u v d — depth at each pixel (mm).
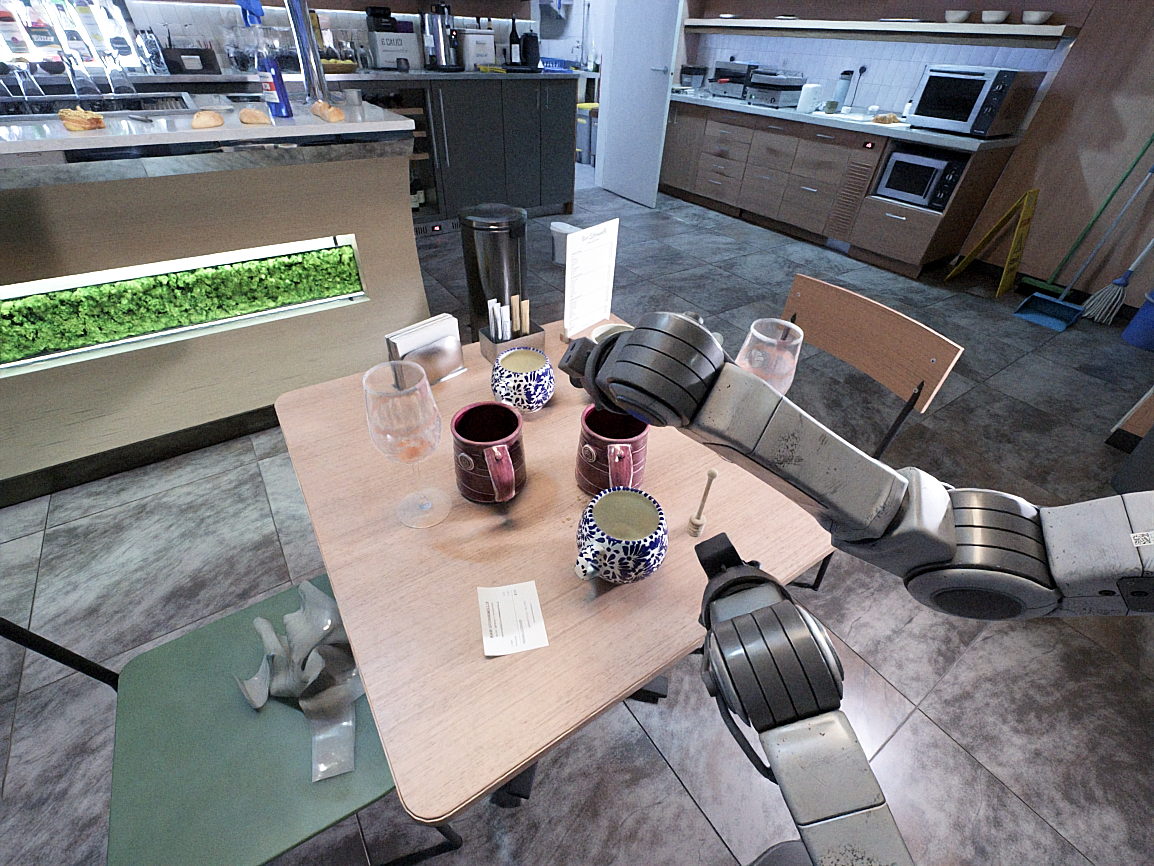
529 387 753
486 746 430
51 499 1600
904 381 1030
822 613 1378
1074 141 2917
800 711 288
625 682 477
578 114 5696
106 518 1544
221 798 637
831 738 278
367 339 2009
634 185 4603
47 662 1197
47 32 2329
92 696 1141
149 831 608
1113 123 2769
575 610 535
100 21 2572
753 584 368
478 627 516
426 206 3830
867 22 3362
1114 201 2867
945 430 2058
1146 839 1000
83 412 1597
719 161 4282
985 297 3187
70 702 1129
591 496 667
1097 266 3016
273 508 1601
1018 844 988
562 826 987
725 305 2940
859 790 264
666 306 2900
